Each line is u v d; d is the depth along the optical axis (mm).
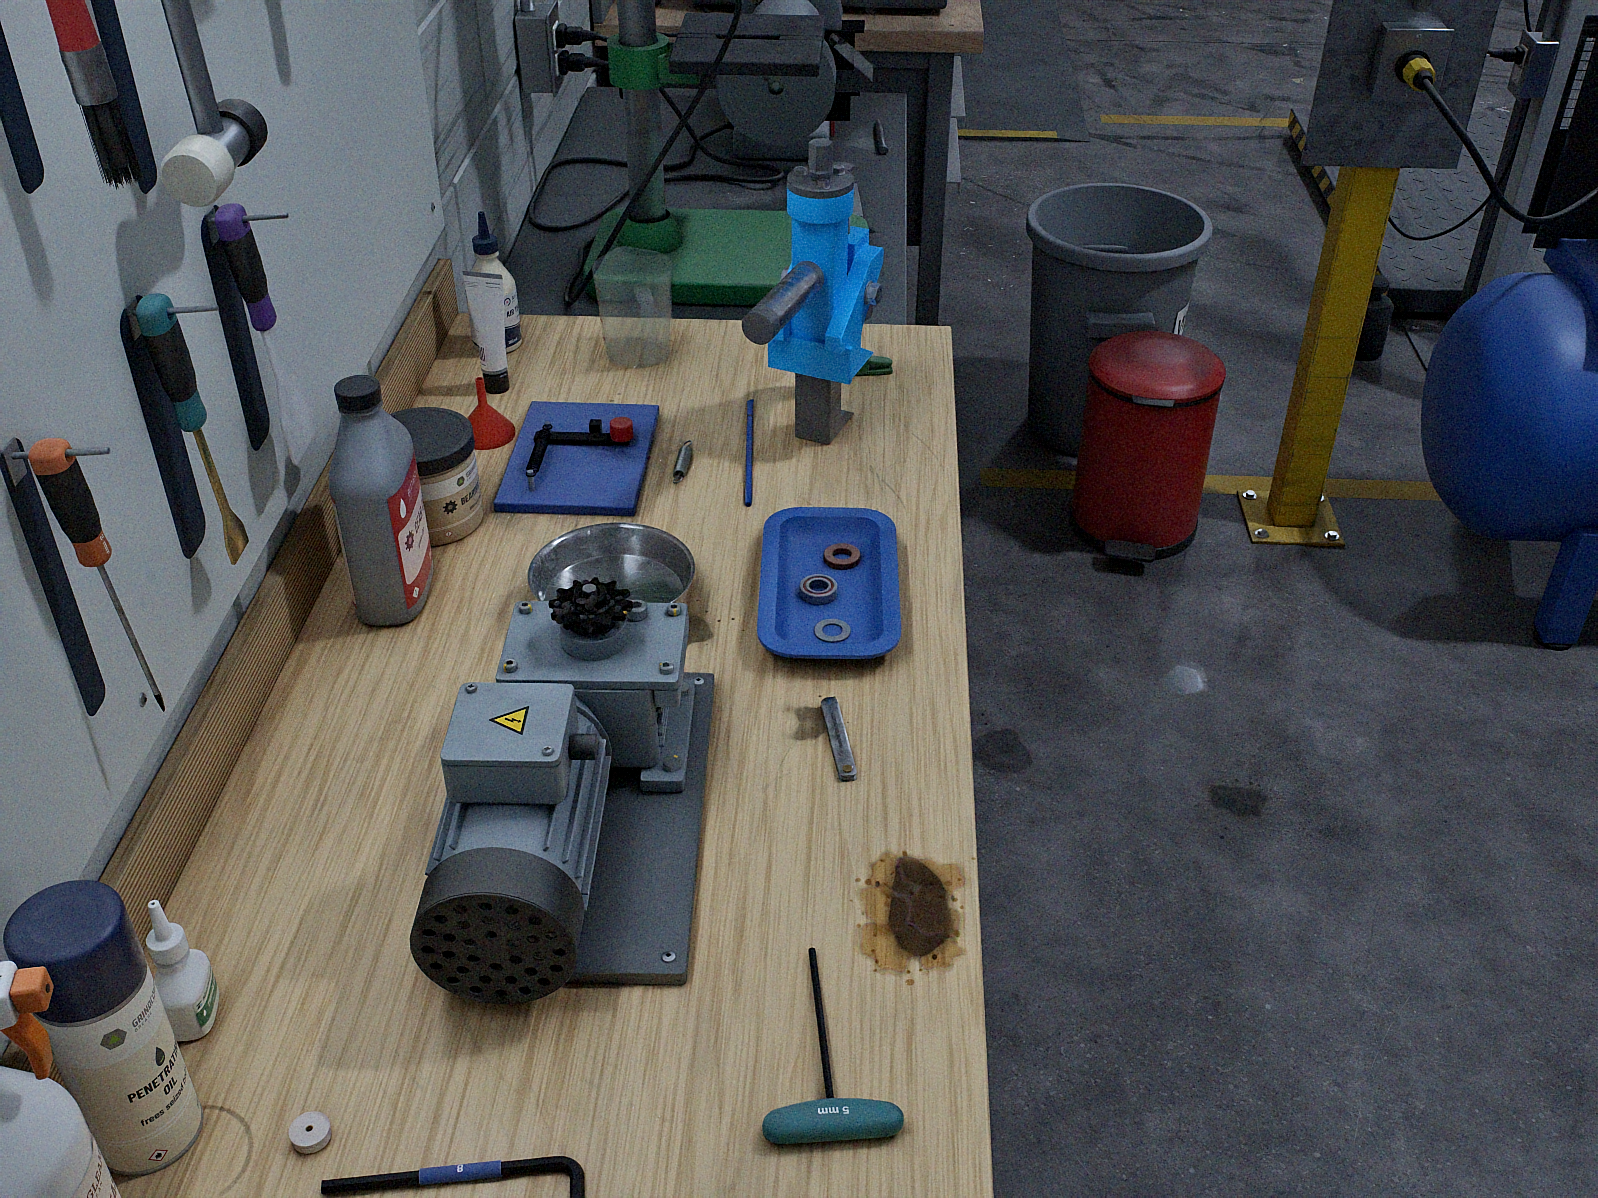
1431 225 4079
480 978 1075
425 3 1794
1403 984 2226
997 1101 2071
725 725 1315
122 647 1064
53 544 969
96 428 1018
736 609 1441
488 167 2108
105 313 1025
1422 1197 1962
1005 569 3016
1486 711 2692
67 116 968
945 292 3954
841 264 1560
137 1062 929
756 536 1534
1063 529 3124
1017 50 5396
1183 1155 2008
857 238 1593
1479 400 2663
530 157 2355
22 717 940
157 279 1097
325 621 1425
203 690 1242
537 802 1064
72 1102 828
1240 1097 2077
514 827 1053
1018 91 5075
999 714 2683
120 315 1045
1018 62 5298
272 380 1314
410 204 1684
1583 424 2568
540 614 1249
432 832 1216
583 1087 1032
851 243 1584
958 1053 1054
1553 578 2784
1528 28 3248
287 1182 977
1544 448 2588
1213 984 2226
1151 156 4671
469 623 1424
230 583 1241
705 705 1317
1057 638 2848
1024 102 4995
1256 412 3487
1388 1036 2155
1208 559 3044
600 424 1650
